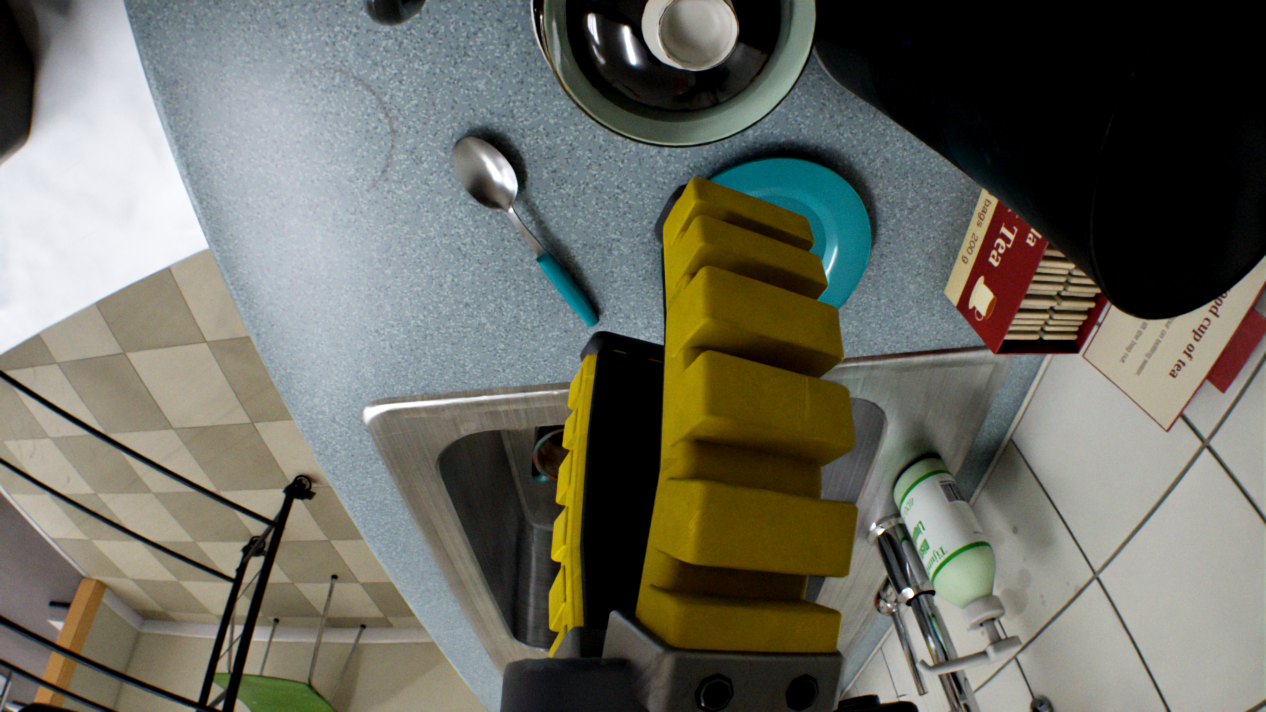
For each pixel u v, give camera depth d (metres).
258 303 0.322
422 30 0.241
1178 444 0.301
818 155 0.306
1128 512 0.347
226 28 0.220
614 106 0.219
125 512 1.762
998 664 0.503
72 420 1.189
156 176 0.344
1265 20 0.098
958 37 0.146
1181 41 0.140
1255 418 0.241
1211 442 0.274
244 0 0.214
